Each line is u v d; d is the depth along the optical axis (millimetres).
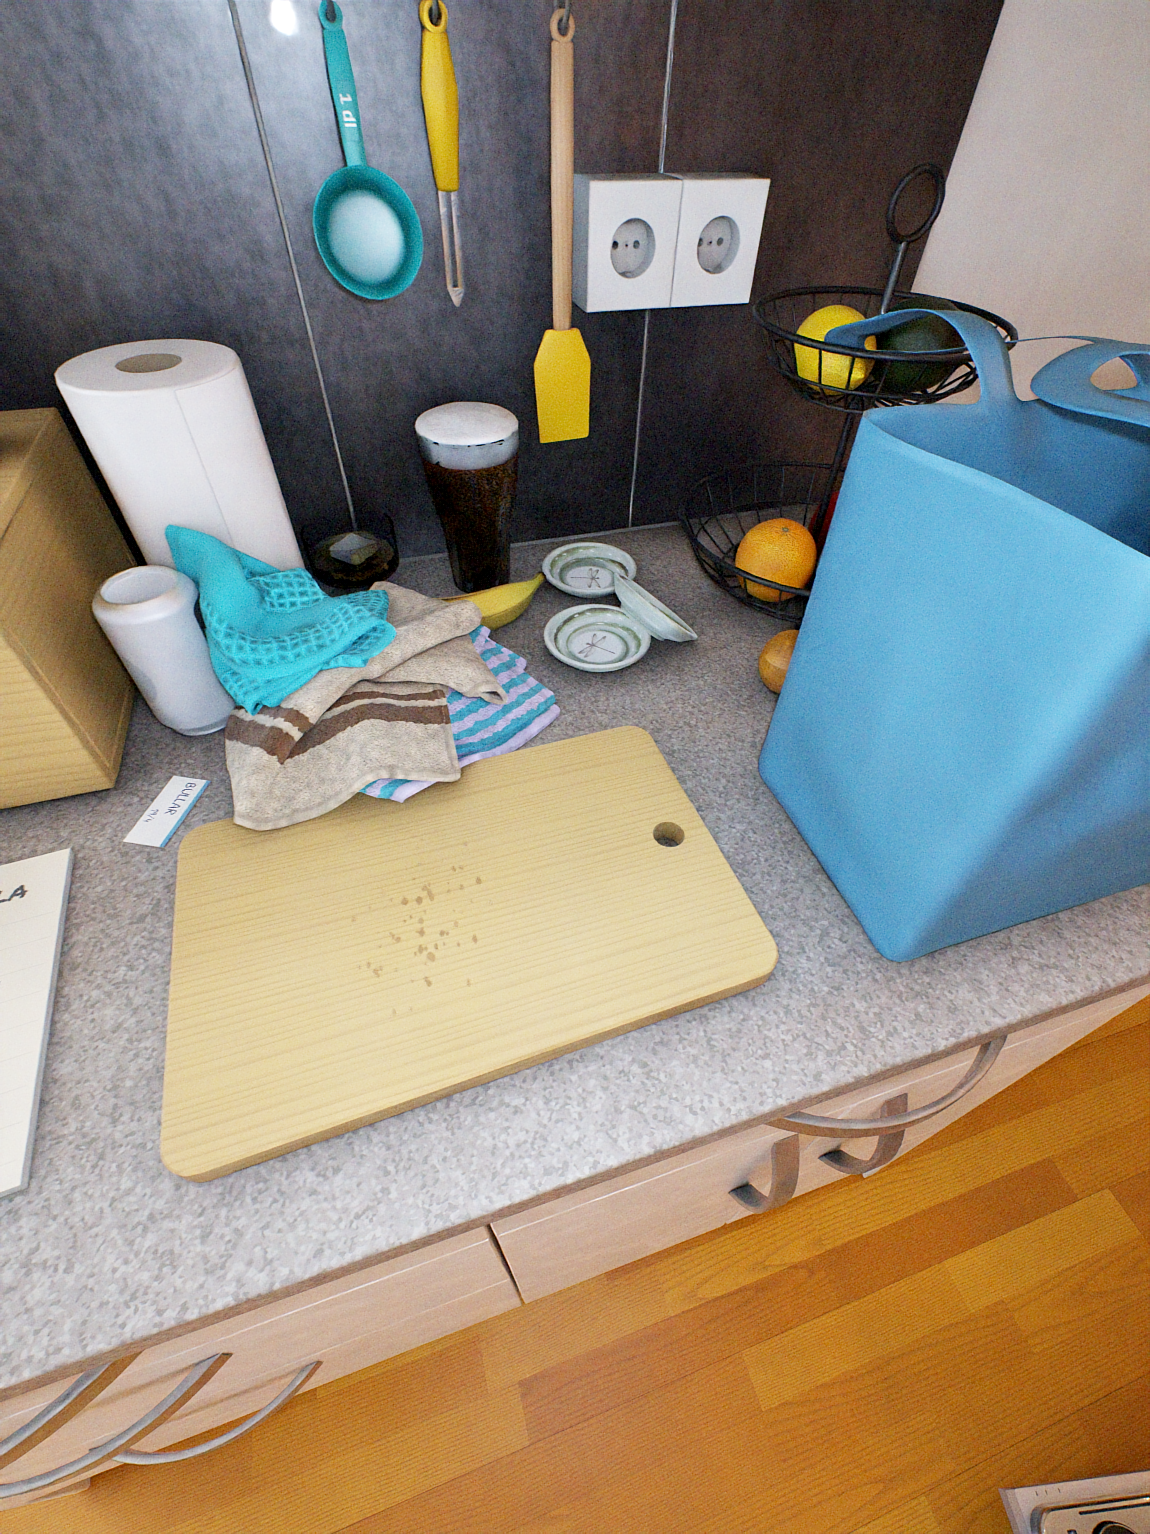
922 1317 995
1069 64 589
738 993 396
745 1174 621
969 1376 952
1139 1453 903
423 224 525
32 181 448
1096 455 395
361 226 492
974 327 367
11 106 423
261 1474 871
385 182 462
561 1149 337
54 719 429
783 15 502
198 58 432
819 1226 1070
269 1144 320
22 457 458
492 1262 535
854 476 340
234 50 434
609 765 495
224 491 477
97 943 408
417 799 468
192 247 494
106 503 596
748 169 564
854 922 430
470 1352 957
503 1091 355
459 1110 349
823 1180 907
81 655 474
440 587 684
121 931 414
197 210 481
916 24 530
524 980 379
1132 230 715
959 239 667
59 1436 497
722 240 575
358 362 577
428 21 413
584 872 430
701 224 546
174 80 435
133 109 439
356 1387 929
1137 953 419
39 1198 318
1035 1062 687
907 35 533
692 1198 628
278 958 385
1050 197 665
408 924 402
